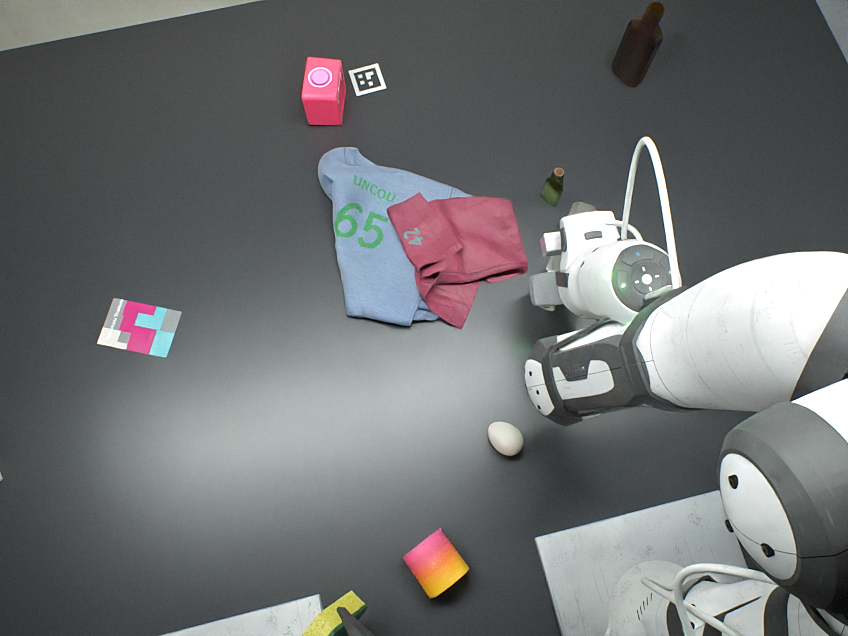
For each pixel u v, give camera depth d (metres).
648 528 0.951
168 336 1.041
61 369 1.026
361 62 1.190
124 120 1.154
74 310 1.054
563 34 1.209
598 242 0.815
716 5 1.229
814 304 0.394
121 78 1.179
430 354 1.035
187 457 0.988
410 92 1.172
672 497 0.973
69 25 1.476
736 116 1.160
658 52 1.198
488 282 1.064
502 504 0.970
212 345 1.038
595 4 1.228
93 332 1.043
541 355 0.722
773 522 0.336
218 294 1.062
